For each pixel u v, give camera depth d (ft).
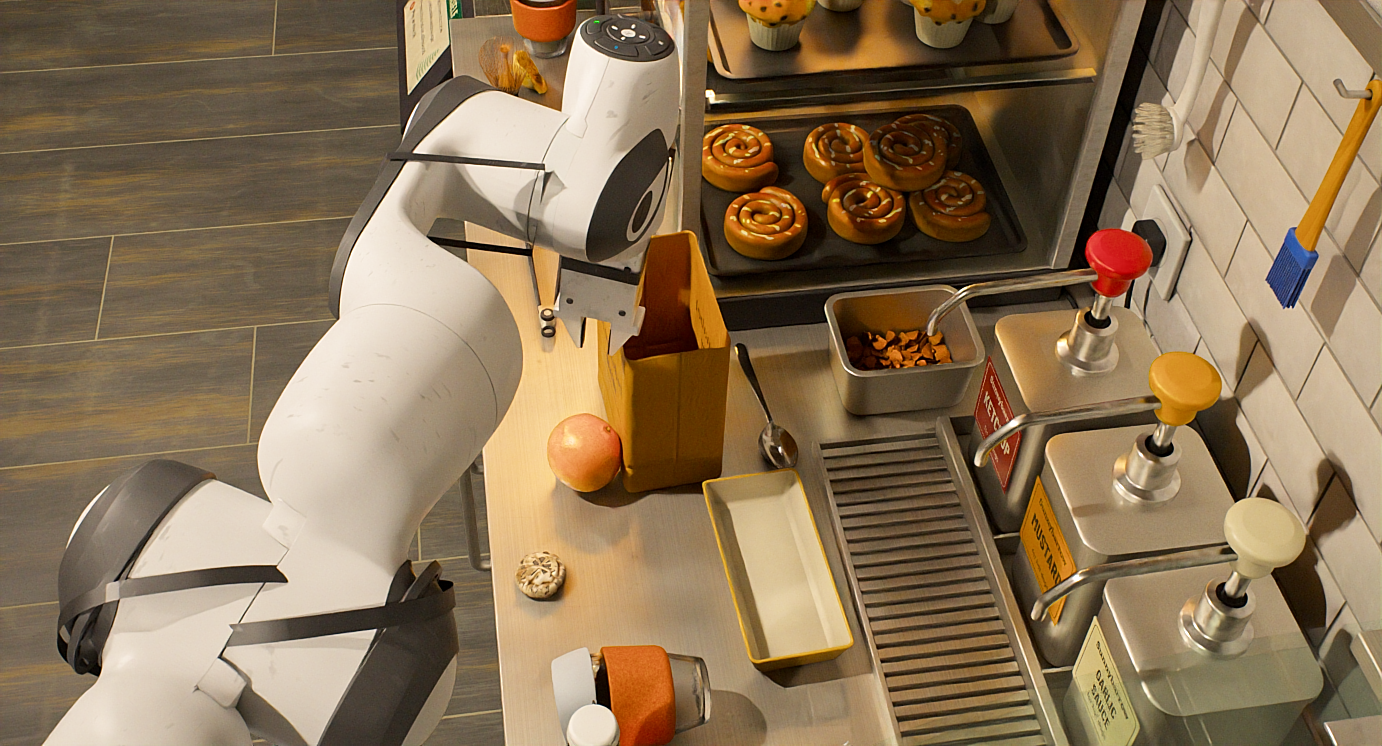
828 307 5.013
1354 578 3.961
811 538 4.546
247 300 9.676
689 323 4.973
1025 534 4.359
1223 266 4.525
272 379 9.204
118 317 9.529
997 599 4.428
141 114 10.988
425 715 2.527
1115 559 3.898
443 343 2.644
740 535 4.625
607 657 3.999
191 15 11.893
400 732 2.486
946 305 4.091
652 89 3.420
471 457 2.699
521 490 4.735
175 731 2.281
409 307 2.681
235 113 11.036
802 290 5.190
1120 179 5.196
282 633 2.440
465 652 7.897
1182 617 3.695
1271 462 4.367
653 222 3.800
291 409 2.495
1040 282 4.076
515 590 4.470
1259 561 3.358
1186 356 3.757
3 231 10.054
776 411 5.007
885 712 4.198
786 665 4.281
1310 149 3.986
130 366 9.239
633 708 3.933
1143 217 4.965
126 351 9.326
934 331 4.148
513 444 4.866
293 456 2.469
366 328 2.626
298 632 2.443
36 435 8.828
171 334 9.441
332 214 10.290
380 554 2.540
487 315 2.760
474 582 8.209
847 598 4.491
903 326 5.188
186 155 10.677
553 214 3.328
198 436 8.866
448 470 2.610
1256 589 3.798
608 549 4.587
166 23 11.804
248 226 10.174
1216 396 3.688
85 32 11.682
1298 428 4.170
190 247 10.008
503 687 4.239
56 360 9.252
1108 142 5.256
